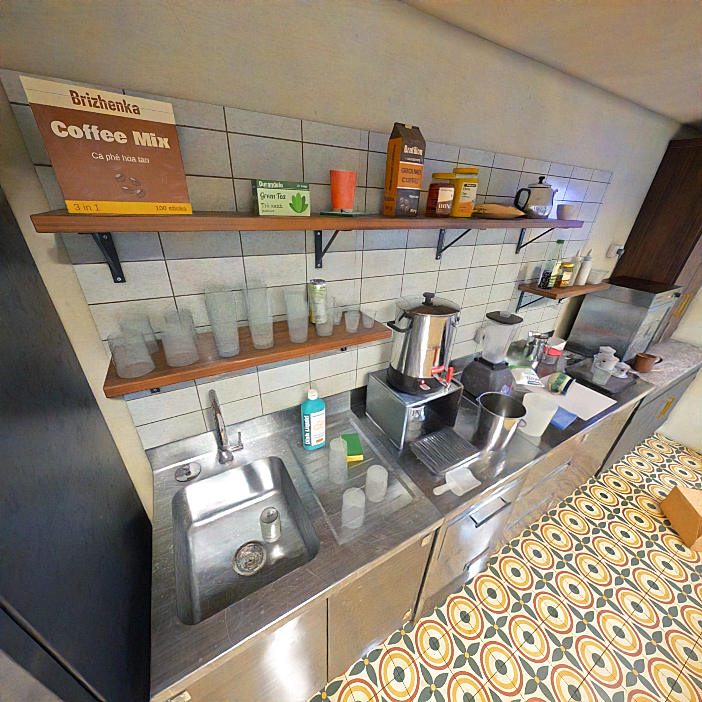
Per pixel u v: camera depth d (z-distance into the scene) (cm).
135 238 74.4
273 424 120.2
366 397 132.7
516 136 122.0
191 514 104.3
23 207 63.7
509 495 122.5
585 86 129.4
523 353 181.6
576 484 188.8
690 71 114.4
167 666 61.1
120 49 61.2
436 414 137.2
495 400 127.1
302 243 95.8
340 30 78.1
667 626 143.6
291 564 97.1
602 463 204.8
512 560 167.5
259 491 116.4
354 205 99.1
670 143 182.7
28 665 37.6
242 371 104.1
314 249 98.6
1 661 34.8
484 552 141.2
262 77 74.3
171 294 83.5
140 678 68.4
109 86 62.6
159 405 94.7
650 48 99.6
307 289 103.4
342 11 76.7
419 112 97.8
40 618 41.3
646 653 134.5
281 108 78.9
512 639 136.9
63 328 70.9
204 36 66.4
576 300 210.3
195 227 60.5
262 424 117.4
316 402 106.9
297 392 120.1
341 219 75.1
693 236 182.6
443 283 135.5
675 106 152.6
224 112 72.8
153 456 100.4
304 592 73.4
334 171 82.1
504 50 103.5
